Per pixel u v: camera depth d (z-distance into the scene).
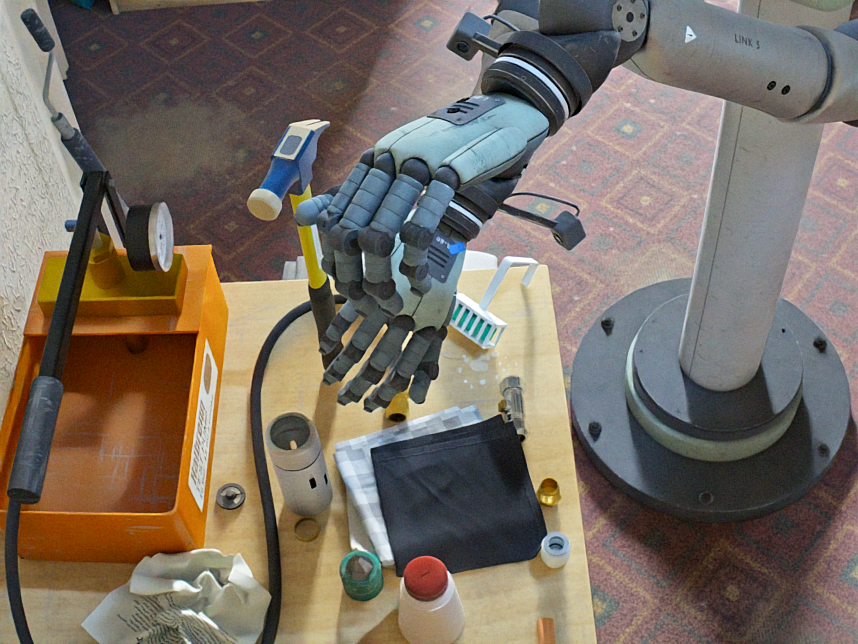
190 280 1.134
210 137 2.685
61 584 0.982
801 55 0.781
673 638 1.624
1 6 1.326
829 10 1.221
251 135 2.679
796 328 2.030
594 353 2.041
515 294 1.227
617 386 1.977
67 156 1.778
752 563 1.710
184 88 2.841
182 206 2.508
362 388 0.860
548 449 1.066
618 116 2.617
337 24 2.999
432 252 0.887
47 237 1.396
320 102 2.753
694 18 0.719
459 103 0.666
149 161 2.636
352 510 1.027
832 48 0.806
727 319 1.710
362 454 1.071
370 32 2.958
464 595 0.951
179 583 0.929
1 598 0.971
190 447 0.997
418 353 0.862
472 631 0.922
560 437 1.076
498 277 1.177
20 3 1.775
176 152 2.653
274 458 0.964
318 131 0.981
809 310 2.114
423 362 0.878
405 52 2.879
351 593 0.947
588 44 0.665
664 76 0.730
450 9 3.008
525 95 0.655
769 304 1.694
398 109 2.707
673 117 2.596
